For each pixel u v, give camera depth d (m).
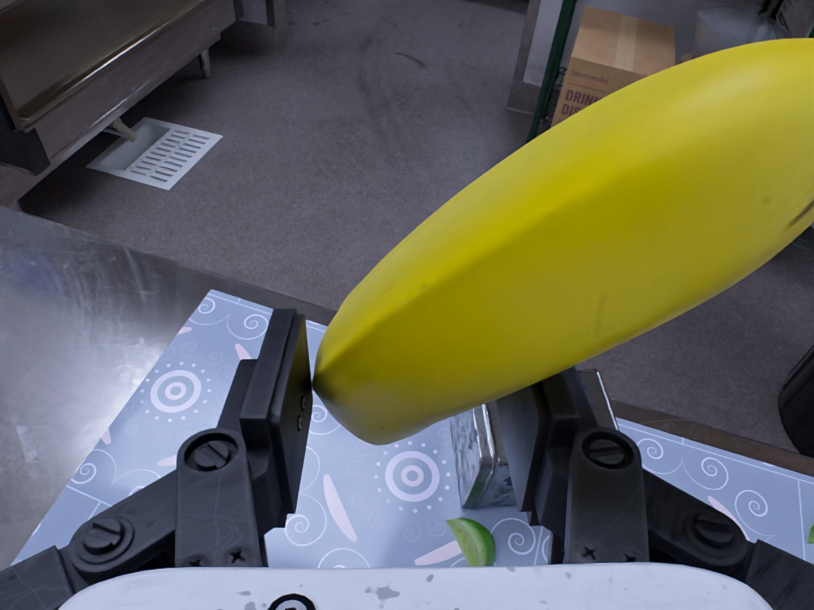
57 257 0.550
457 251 0.088
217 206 1.908
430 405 0.108
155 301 0.524
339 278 1.738
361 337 0.109
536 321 0.084
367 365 0.113
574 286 0.079
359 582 0.072
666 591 0.071
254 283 1.699
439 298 0.091
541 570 0.074
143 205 1.885
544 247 0.078
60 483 0.406
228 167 2.048
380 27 2.899
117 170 1.990
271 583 0.072
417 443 0.449
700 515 0.093
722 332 1.719
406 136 2.258
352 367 0.118
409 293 0.096
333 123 2.280
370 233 1.877
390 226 1.907
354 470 0.431
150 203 1.894
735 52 0.070
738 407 1.543
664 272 0.074
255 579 0.072
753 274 1.904
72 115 1.548
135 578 0.072
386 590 0.071
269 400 0.108
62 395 0.453
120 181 1.958
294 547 0.390
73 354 0.479
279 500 0.115
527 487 0.117
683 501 0.099
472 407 0.105
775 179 0.065
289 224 1.876
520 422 0.123
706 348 1.673
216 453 0.101
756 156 0.065
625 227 0.072
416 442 0.450
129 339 0.494
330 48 2.705
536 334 0.085
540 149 0.084
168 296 0.529
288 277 1.725
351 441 0.446
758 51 0.068
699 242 0.070
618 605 0.069
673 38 1.623
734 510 0.430
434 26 2.957
